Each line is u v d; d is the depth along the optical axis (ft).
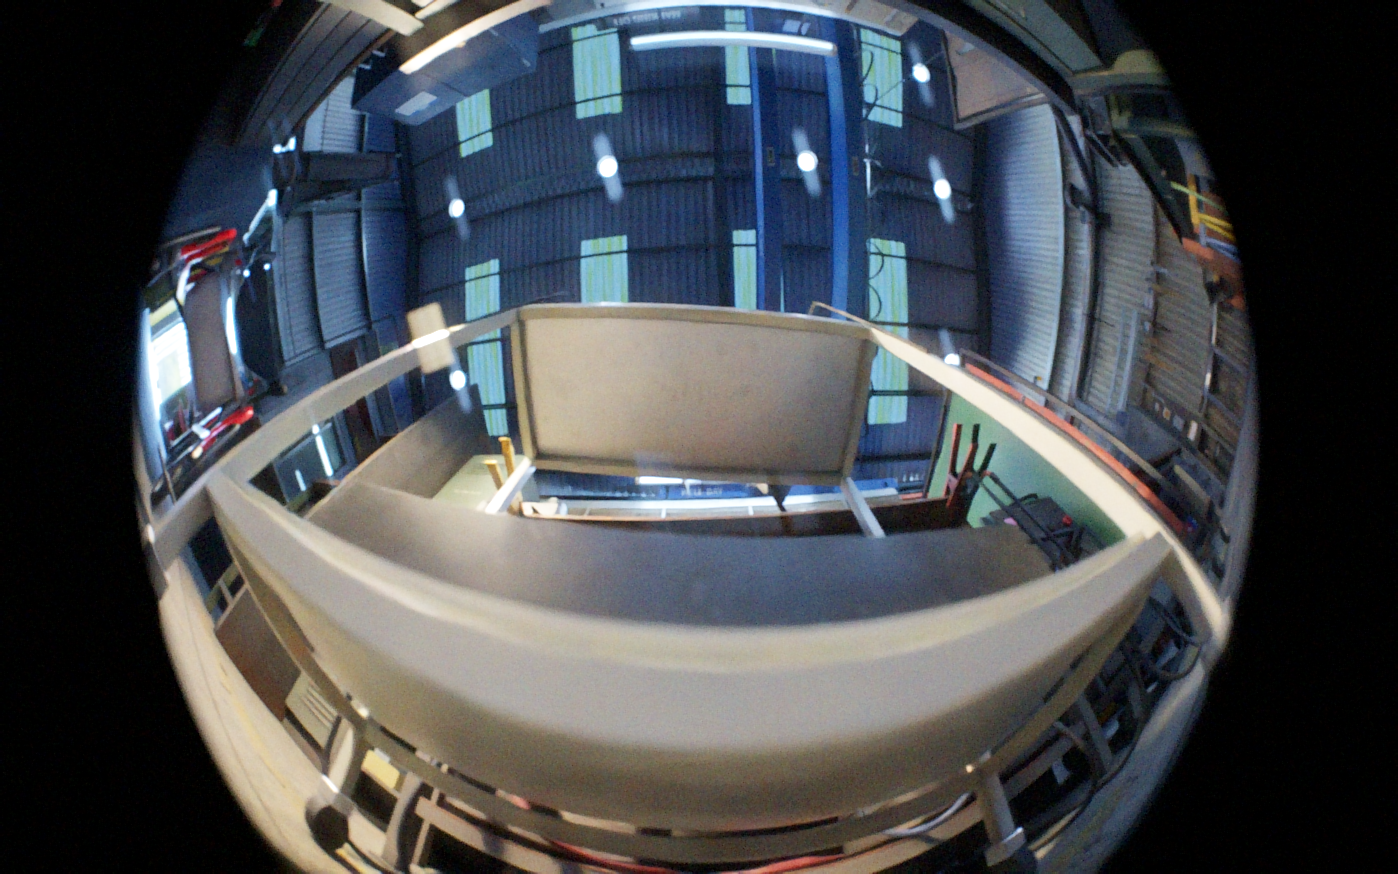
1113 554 0.302
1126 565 0.230
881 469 24.503
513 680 0.211
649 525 2.775
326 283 12.587
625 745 0.185
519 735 0.193
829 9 3.292
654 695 0.221
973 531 0.671
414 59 1.237
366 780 1.227
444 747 0.585
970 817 0.703
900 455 24.240
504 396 24.162
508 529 0.641
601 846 0.619
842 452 2.604
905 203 20.766
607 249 22.092
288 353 9.822
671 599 0.539
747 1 3.529
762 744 0.188
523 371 2.345
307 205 8.904
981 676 0.200
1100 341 9.858
